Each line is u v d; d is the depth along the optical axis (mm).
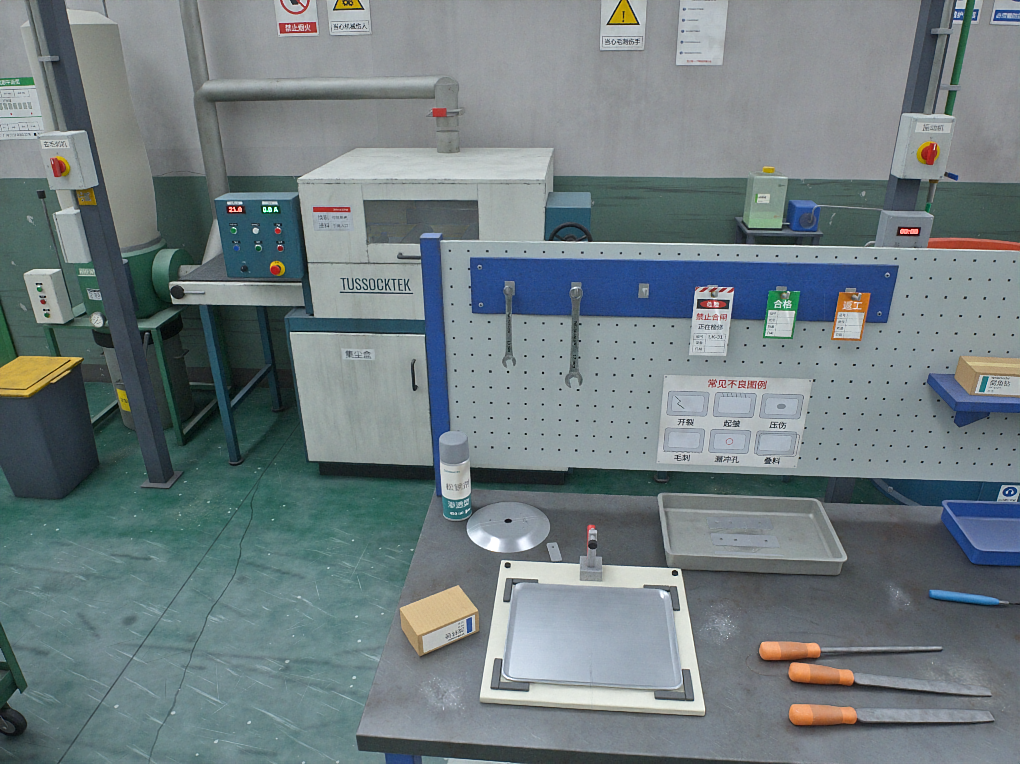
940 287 1427
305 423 3205
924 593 1413
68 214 2767
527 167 2916
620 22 3254
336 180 2752
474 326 1552
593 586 1415
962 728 1132
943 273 1414
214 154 3493
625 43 3289
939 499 2998
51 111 2659
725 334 1473
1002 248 3241
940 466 1595
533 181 2690
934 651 1279
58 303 3309
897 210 2519
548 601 1391
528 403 1619
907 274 1422
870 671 1242
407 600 1420
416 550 1557
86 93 3072
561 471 3214
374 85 3287
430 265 1493
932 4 2240
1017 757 1081
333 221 2821
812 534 1581
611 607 1374
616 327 1524
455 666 1270
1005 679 1217
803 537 1573
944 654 1272
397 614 1385
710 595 1422
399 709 1188
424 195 2748
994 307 1433
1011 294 1419
